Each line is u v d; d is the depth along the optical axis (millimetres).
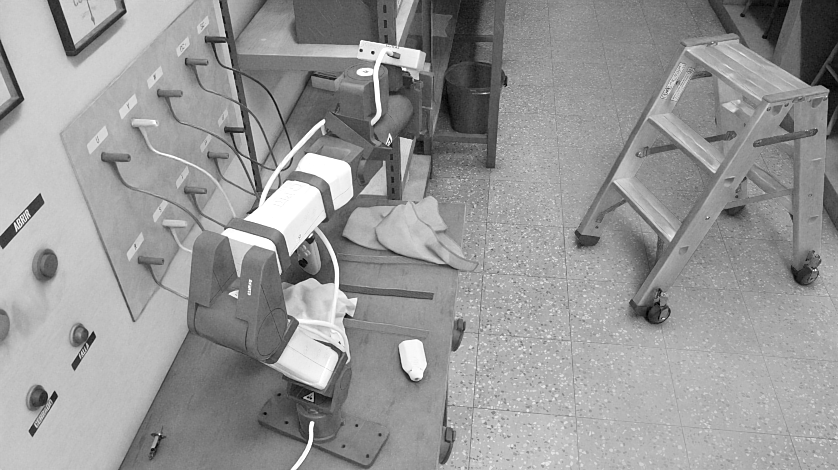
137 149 989
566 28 4208
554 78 3690
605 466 1880
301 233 790
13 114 733
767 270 2474
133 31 963
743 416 1993
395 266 1338
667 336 2242
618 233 2660
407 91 970
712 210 2080
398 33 1845
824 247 2564
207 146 1231
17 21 729
